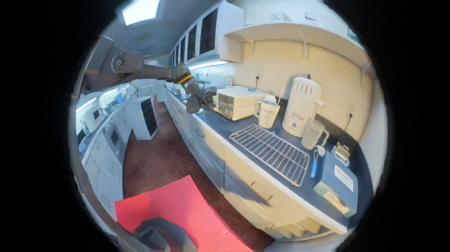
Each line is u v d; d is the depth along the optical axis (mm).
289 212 251
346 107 280
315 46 285
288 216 257
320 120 492
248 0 306
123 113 1326
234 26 579
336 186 145
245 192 477
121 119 1216
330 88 355
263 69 745
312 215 144
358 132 204
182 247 98
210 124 570
